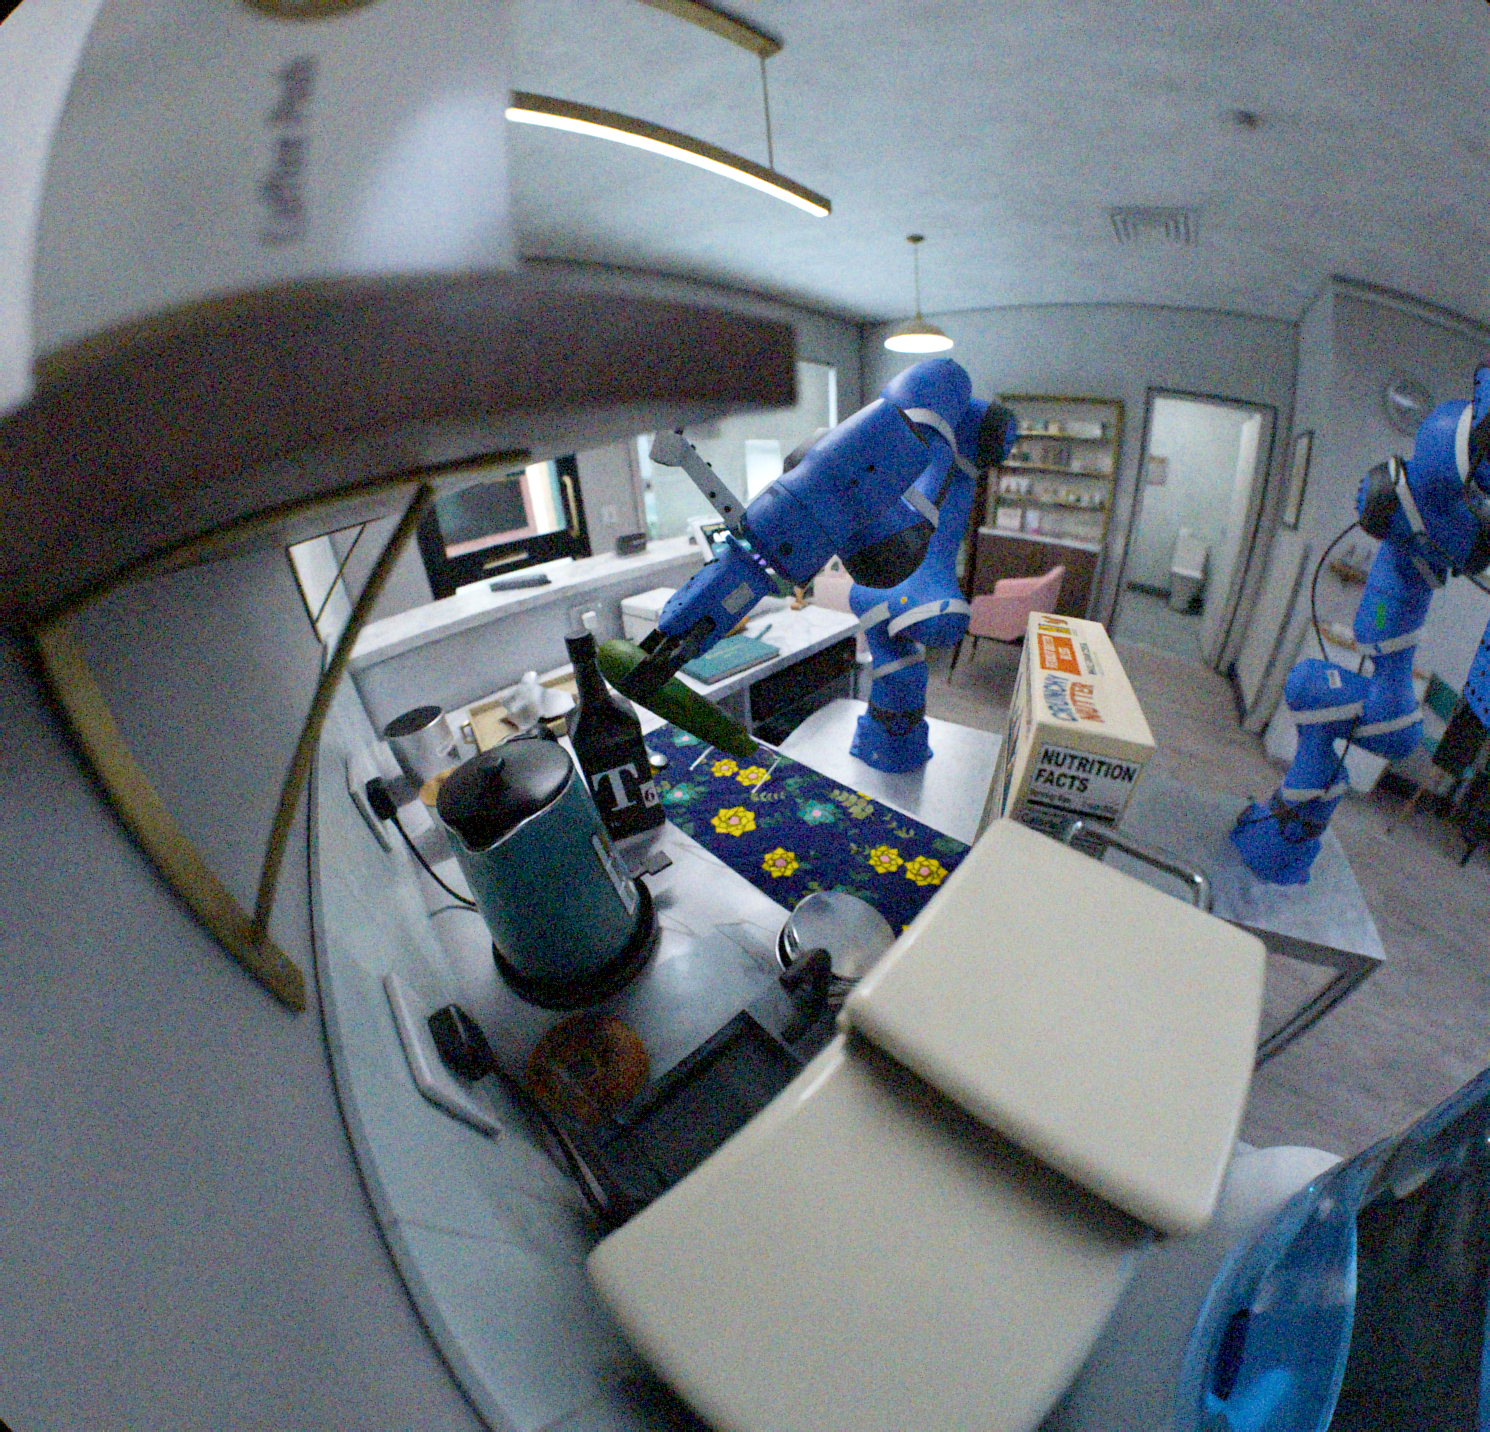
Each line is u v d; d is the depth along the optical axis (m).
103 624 0.076
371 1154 0.094
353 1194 0.078
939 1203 0.105
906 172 1.247
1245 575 2.457
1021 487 3.305
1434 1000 0.543
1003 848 0.202
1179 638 3.423
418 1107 0.148
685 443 0.333
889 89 0.749
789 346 0.093
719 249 2.062
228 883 0.117
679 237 1.867
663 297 0.069
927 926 0.172
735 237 1.922
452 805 0.318
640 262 2.124
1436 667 1.076
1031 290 2.368
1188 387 2.172
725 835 0.587
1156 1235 0.072
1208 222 0.940
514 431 0.083
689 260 2.179
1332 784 0.454
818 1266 0.093
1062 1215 0.092
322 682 0.113
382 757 0.768
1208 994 0.121
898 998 0.147
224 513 0.060
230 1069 0.067
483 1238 0.108
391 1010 0.194
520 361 0.058
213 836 0.120
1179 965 0.134
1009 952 0.156
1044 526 3.441
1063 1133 0.098
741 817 0.614
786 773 0.691
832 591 1.398
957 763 0.955
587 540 2.750
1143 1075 0.105
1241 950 0.131
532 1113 0.300
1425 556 0.245
